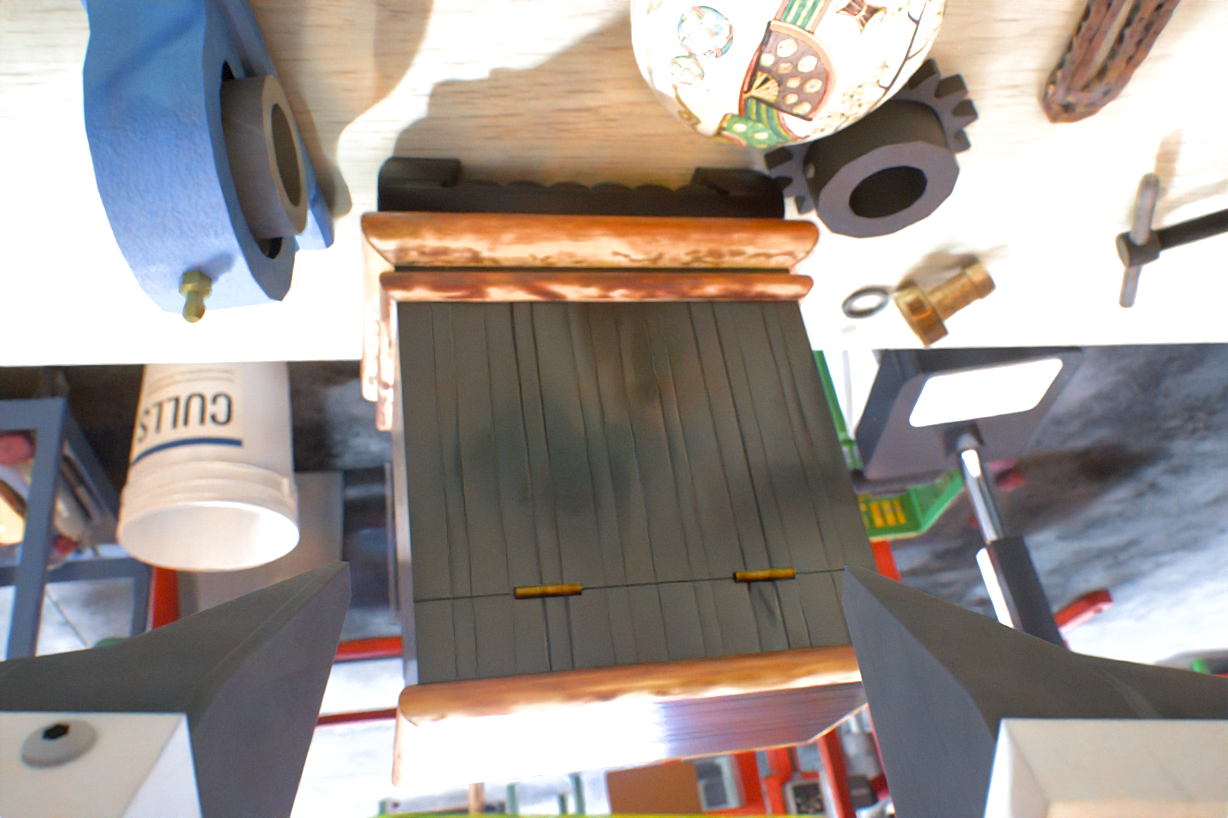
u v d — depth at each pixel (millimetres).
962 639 124
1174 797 88
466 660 296
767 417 363
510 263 374
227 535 2028
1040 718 102
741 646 316
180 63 283
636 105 389
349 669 3856
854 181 399
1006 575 1083
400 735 299
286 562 2433
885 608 137
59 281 425
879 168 394
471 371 348
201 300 298
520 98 377
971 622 131
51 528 1745
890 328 558
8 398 2032
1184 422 3025
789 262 400
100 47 287
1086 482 3329
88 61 284
